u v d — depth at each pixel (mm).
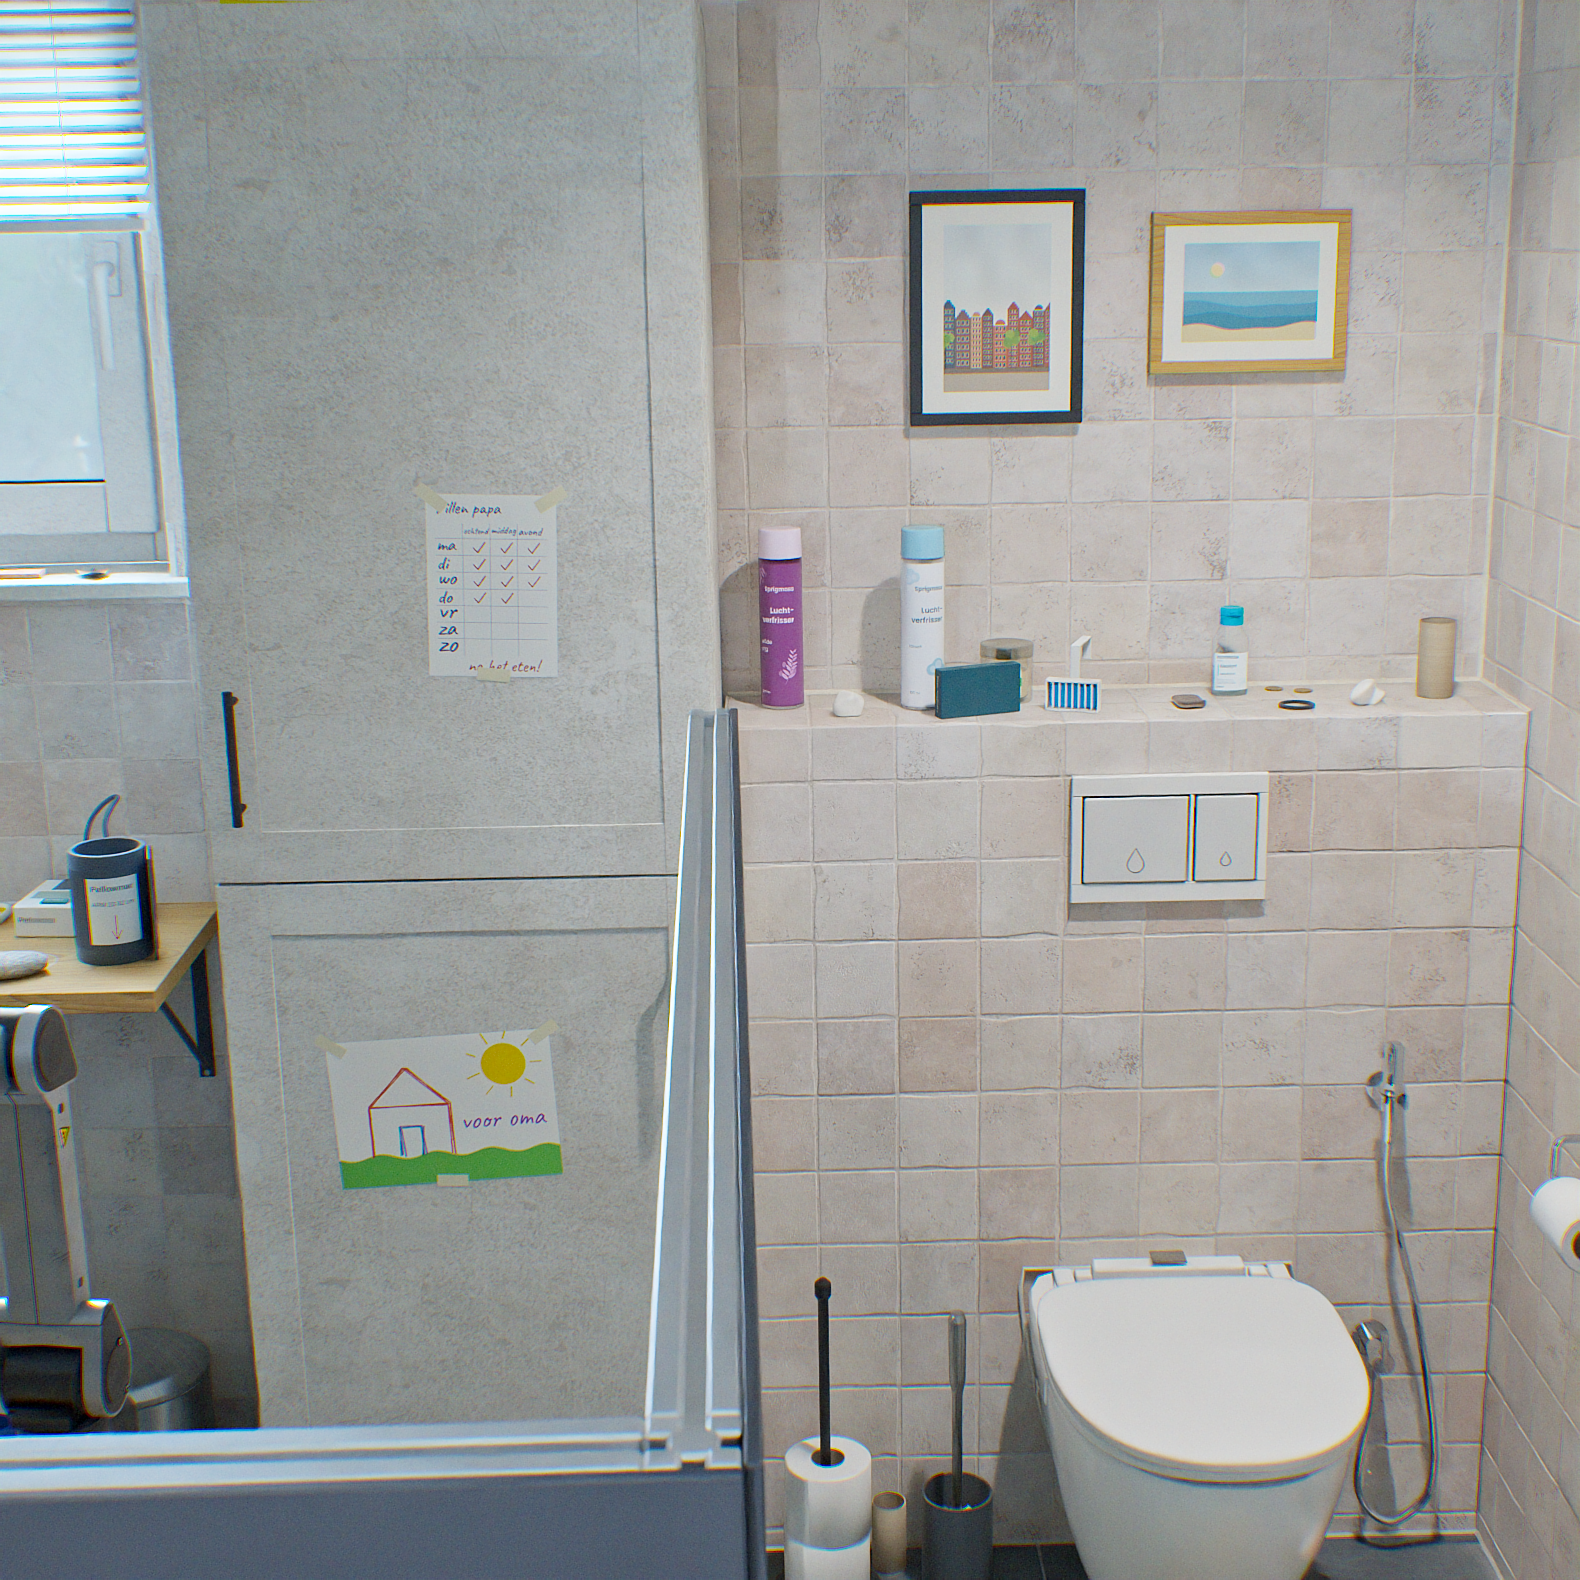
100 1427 1696
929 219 2822
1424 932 2876
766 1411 3032
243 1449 678
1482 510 2942
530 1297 2809
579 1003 2713
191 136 2453
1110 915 2864
